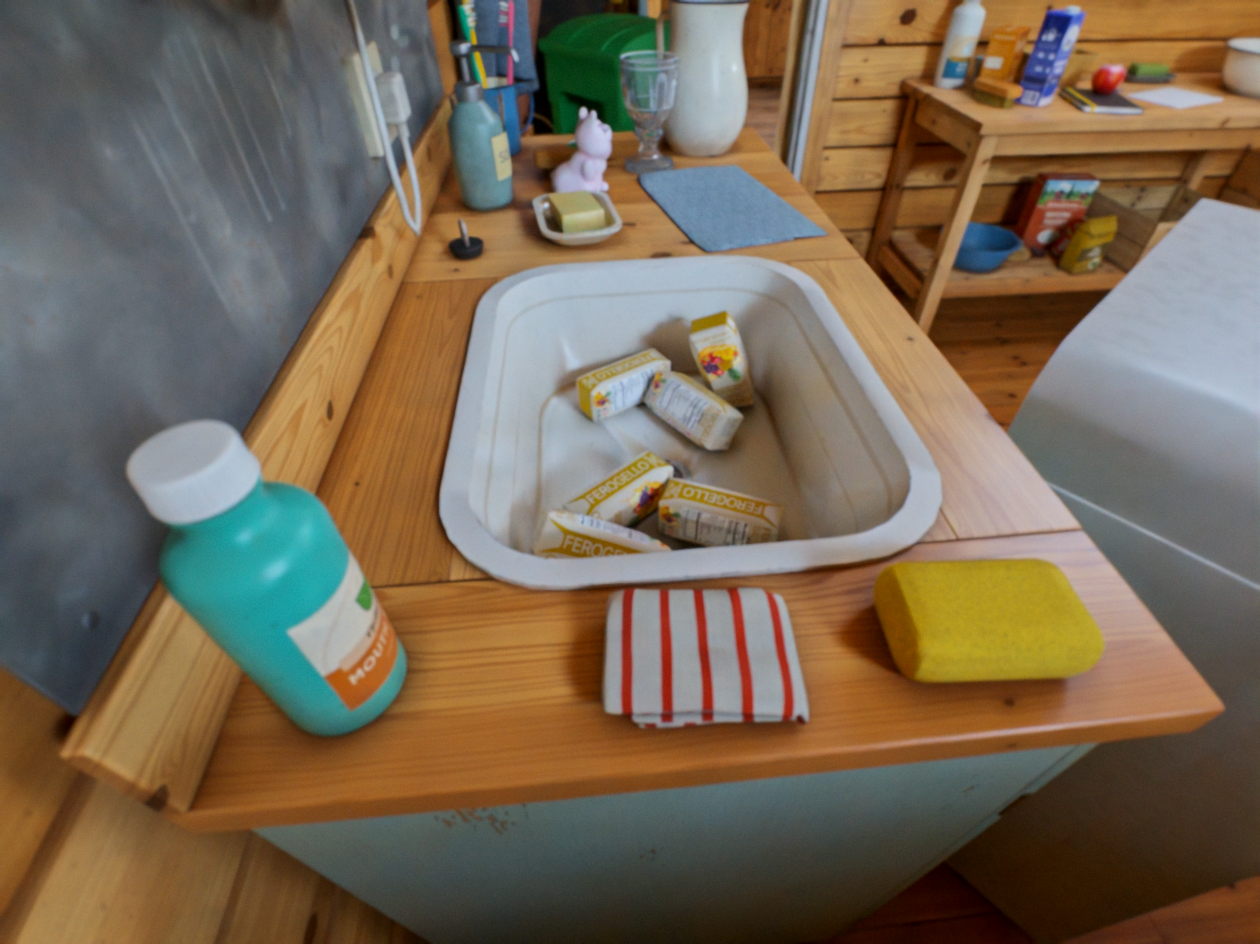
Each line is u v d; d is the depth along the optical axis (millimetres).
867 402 467
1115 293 536
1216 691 492
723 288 652
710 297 657
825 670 310
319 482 413
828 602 339
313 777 275
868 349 524
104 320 250
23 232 215
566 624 332
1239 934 893
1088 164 2075
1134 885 667
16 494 206
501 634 328
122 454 255
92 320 244
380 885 427
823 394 536
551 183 794
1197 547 454
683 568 353
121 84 267
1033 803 717
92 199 247
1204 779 542
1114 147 1589
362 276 517
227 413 330
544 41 2137
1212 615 466
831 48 1761
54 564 219
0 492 201
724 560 356
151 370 275
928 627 287
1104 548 504
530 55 1214
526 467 551
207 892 312
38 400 217
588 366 687
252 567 211
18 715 220
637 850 421
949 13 1733
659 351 685
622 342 676
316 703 264
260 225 377
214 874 319
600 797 337
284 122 417
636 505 517
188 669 271
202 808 266
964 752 296
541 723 292
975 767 361
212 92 335
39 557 213
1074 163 2069
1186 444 430
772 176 843
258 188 378
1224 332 487
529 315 630
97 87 253
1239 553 435
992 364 1985
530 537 513
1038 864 771
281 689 253
